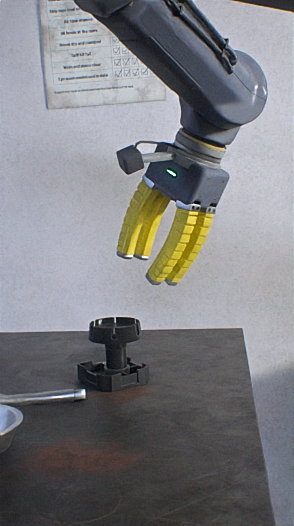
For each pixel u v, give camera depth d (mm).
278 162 1322
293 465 1402
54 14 1316
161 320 1383
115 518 643
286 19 1286
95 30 1314
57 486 710
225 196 1339
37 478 729
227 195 1339
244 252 1351
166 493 686
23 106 1347
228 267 1358
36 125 1350
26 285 1396
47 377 1061
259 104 871
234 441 801
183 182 889
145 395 965
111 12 684
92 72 1325
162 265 913
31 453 791
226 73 817
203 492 685
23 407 938
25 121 1351
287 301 1357
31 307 1401
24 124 1352
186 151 886
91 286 1385
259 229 1343
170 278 943
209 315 1374
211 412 893
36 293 1396
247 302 1364
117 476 726
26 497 689
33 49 1331
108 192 1357
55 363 1131
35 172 1363
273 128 1314
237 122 857
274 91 1305
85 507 665
